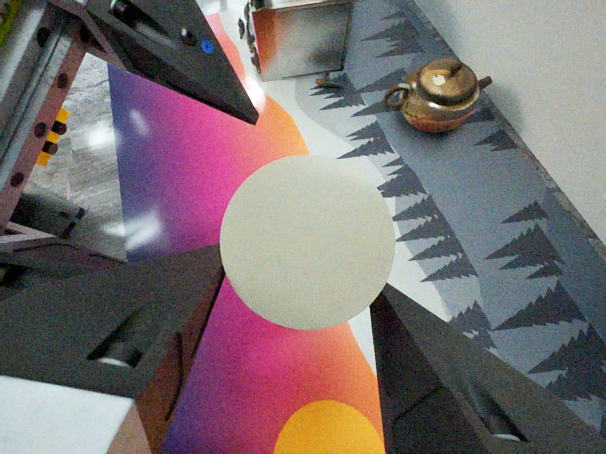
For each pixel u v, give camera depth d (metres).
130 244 0.371
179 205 0.389
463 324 0.320
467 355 0.067
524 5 0.350
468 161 0.398
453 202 0.376
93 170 0.417
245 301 0.074
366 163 0.403
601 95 0.305
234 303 0.338
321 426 0.289
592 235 0.353
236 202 0.075
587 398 0.290
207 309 0.078
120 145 0.431
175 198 0.393
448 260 0.347
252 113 0.117
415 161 0.401
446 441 0.051
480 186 0.383
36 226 0.375
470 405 0.056
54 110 0.097
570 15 0.309
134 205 0.392
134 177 0.409
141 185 0.403
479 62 0.437
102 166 0.419
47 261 0.086
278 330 0.325
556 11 0.320
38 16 0.085
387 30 0.503
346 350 0.315
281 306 0.073
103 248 0.371
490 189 0.381
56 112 0.098
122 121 0.448
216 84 0.106
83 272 0.092
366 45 0.491
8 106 0.086
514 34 0.373
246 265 0.075
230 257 0.075
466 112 0.365
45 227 0.374
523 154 0.400
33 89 0.089
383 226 0.072
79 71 0.494
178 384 0.063
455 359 0.064
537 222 0.361
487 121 0.422
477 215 0.368
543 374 0.299
